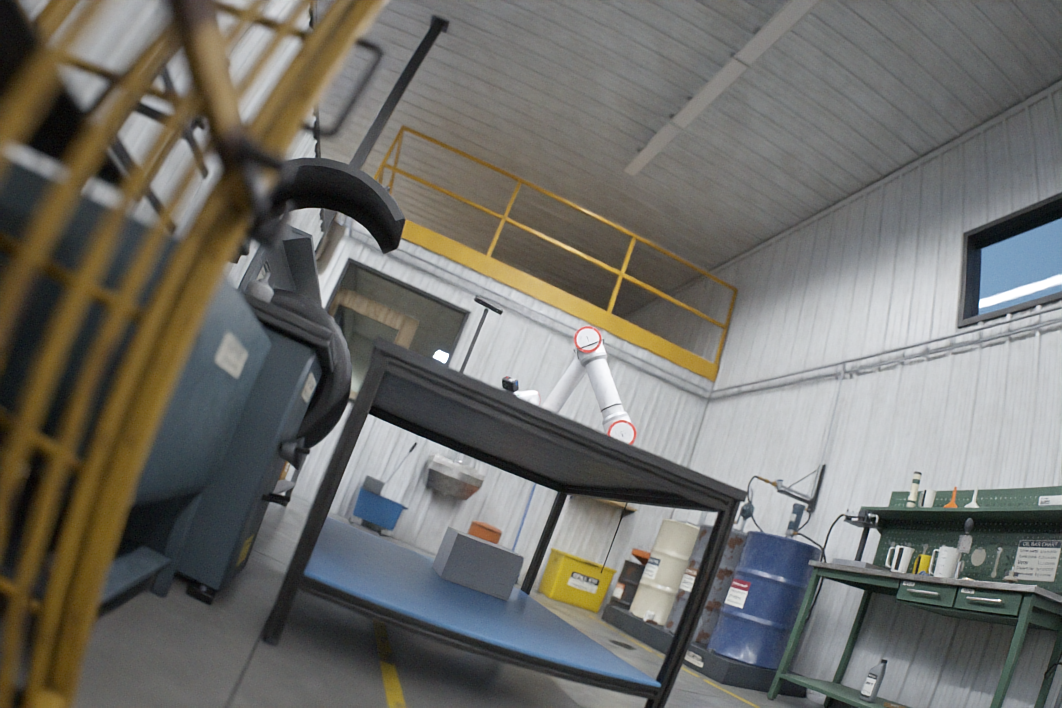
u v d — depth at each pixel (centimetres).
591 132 661.4
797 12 378.1
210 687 103.7
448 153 815.6
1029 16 286.1
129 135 142.7
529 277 676.6
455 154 811.6
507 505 633.1
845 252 555.4
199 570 159.0
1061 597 197.7
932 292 414.7
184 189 55.1
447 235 1076.4
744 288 736.2
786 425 543.6
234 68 192.8
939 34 350.1
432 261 655.4
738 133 568.5
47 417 78.5
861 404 456.7
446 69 642.7
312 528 156.7
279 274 390.7
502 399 172.9
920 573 272.9
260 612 172.0
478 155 795.4
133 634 107.7
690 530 515.2
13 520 99.0
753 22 432.6
